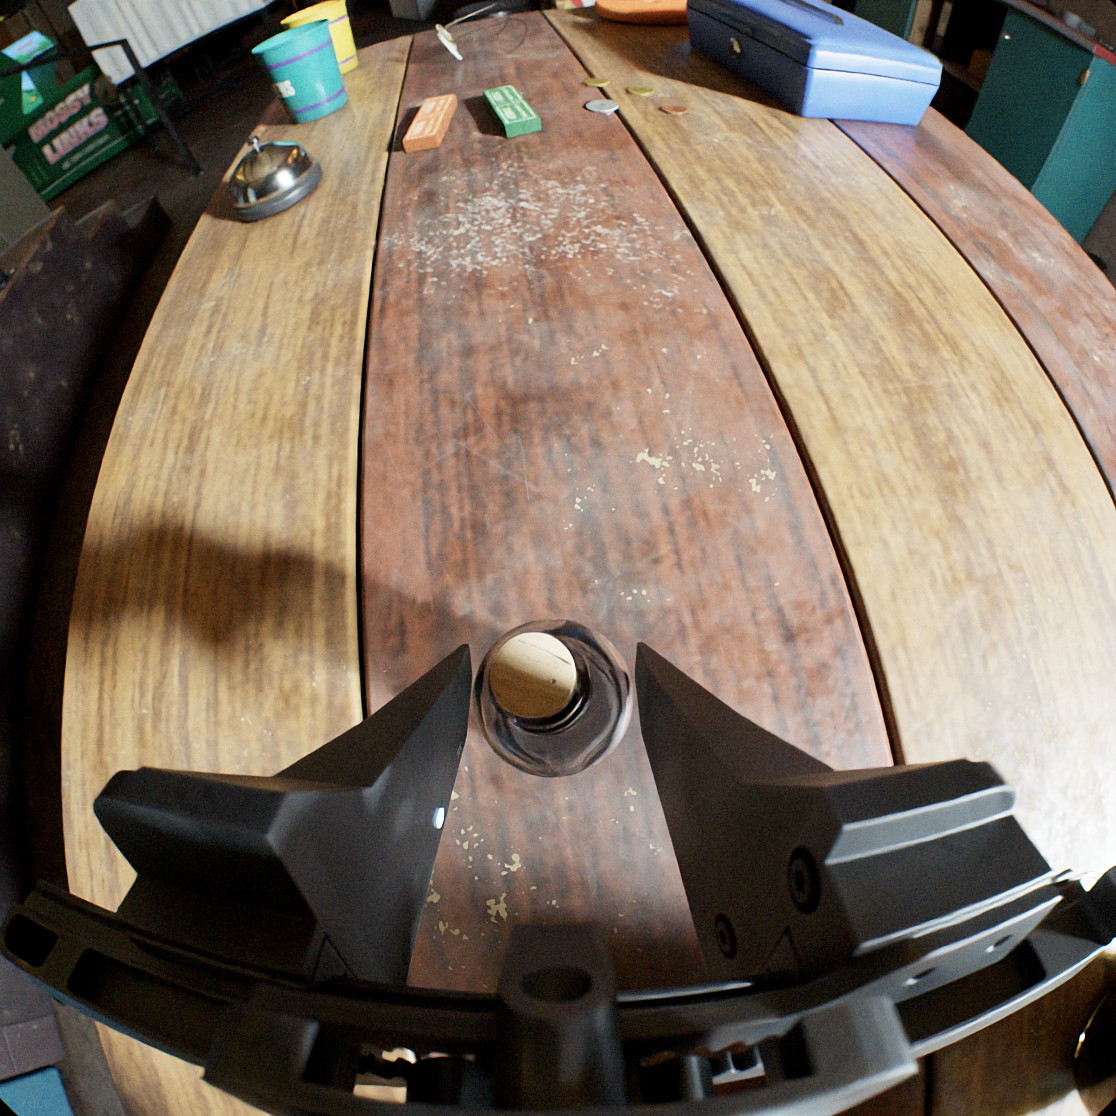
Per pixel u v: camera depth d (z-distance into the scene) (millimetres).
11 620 1014
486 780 178
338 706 192
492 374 245
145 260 1701
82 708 200
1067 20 570
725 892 70
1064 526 188
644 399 232
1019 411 214
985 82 955
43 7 1527
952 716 167
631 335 247
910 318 241
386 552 215
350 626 205
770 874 58
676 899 156
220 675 201
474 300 267
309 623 206
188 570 222
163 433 260
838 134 329
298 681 197
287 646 203
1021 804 148
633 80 384
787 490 209
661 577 200
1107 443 202
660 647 190
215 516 232
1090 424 207
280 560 219
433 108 366
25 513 1114
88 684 204
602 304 257
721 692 182
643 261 269
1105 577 176
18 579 1063
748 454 217
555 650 92
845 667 180
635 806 170
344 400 249
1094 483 194
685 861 88
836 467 211
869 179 299
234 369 271
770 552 200
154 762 187
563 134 340
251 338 280
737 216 281
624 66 403
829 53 275
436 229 299
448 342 257
